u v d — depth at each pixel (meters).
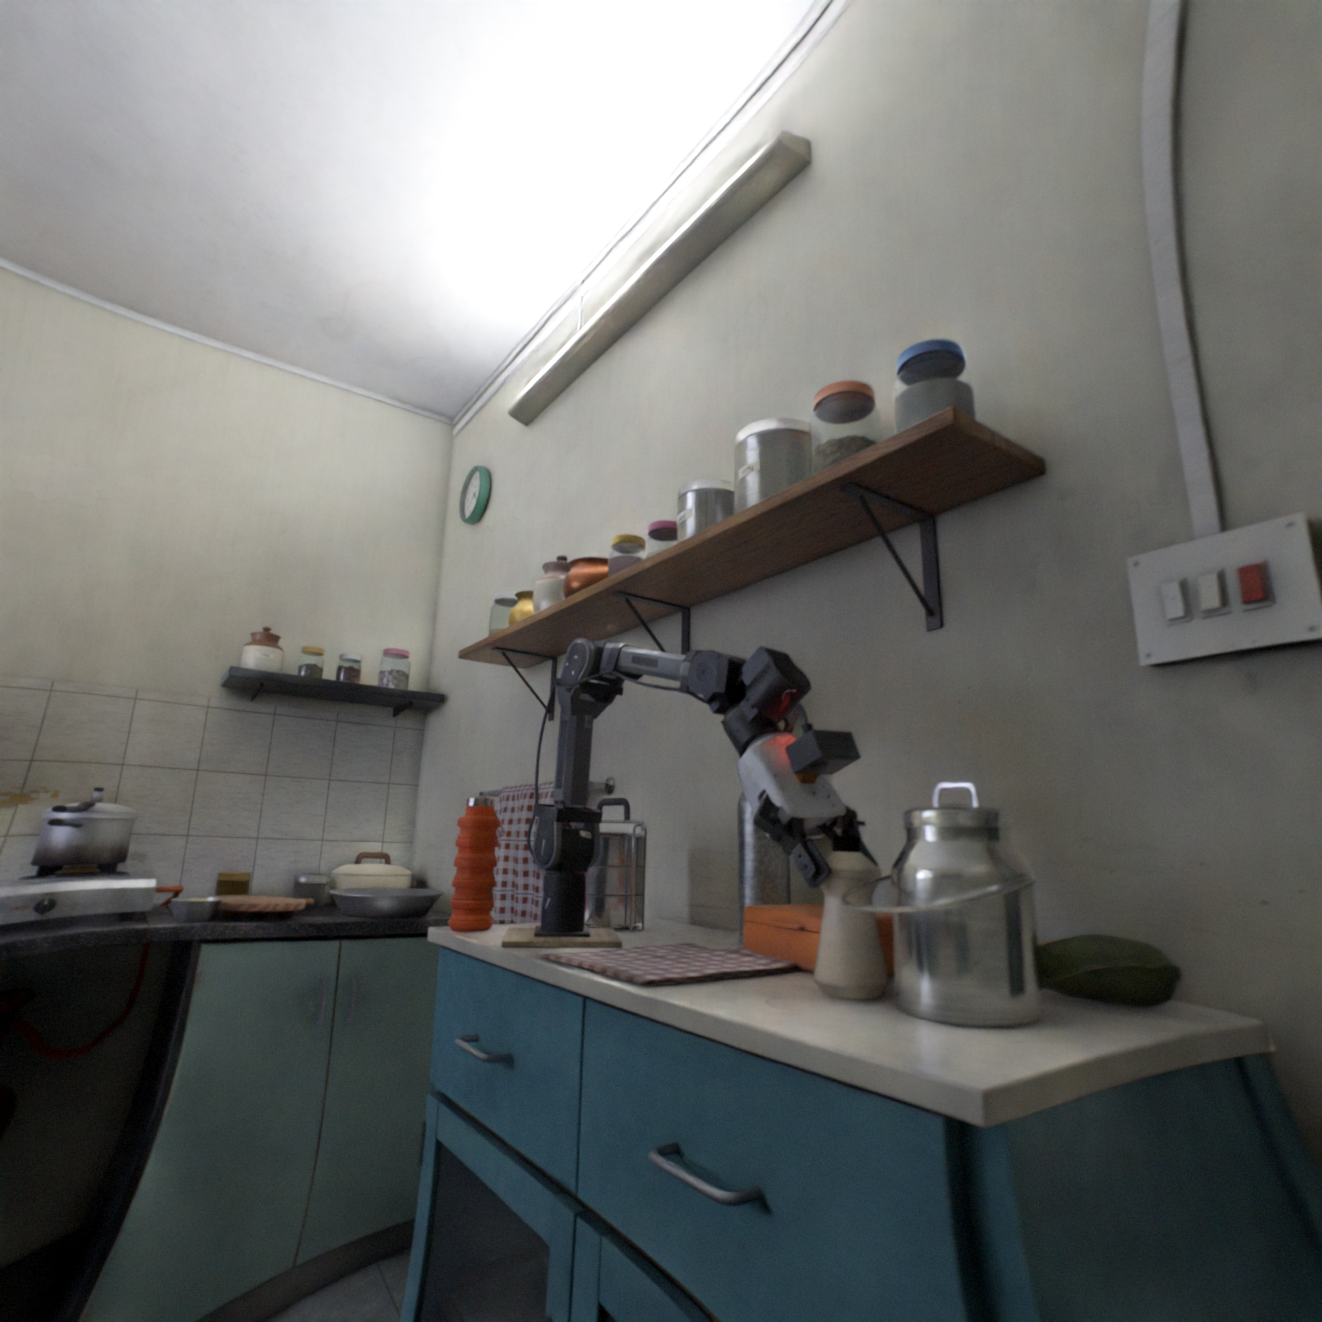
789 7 1.543
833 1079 0.565
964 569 1.050
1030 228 1.048
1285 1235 0.639
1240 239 0.839
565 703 1.178
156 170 1.981
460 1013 1.110
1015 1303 0.460
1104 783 0.853
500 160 1.899
